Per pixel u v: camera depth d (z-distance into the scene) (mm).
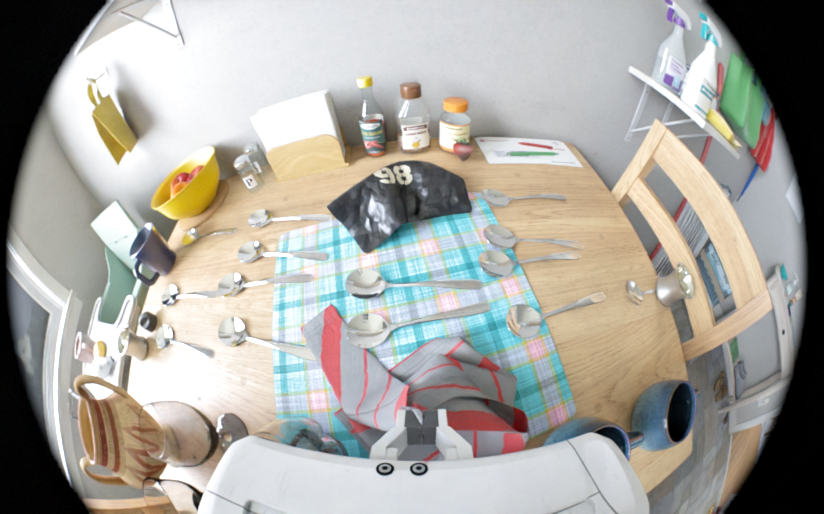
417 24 302
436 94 437
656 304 269
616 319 270
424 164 386
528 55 340
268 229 405
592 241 342
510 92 423
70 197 241
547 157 462
